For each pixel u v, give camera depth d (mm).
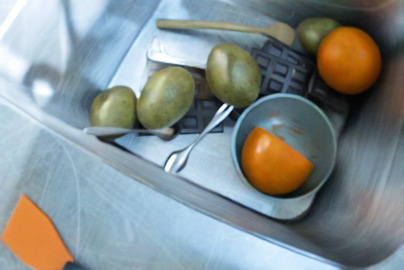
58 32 318
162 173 379
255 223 263
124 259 186
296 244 218
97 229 191
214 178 457
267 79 452
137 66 500
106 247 188
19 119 209
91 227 191
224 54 390
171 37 511
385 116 326
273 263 184
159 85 396
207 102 470
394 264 179
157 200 195
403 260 179
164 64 478
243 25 475
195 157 465
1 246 186
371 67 361
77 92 413
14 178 199
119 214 193
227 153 465
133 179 199
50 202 195
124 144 471
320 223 368
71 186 197
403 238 190
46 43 306
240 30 476
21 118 210
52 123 249
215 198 378
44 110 313
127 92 428
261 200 448
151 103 398
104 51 436
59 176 199
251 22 515
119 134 420
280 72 449
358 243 245
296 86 454
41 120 217
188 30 513
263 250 186
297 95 451
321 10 435
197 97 465
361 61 357
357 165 353
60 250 183
